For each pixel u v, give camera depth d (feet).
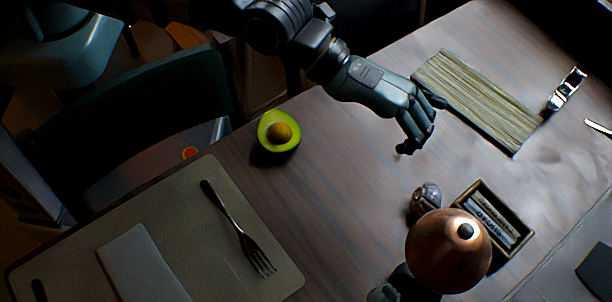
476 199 2.364
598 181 2.610
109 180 4.243
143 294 2.137
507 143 2.680
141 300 2.121
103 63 2.768
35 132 2.231
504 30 3.234
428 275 1.665
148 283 2.166
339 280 2.262
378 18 3.404
